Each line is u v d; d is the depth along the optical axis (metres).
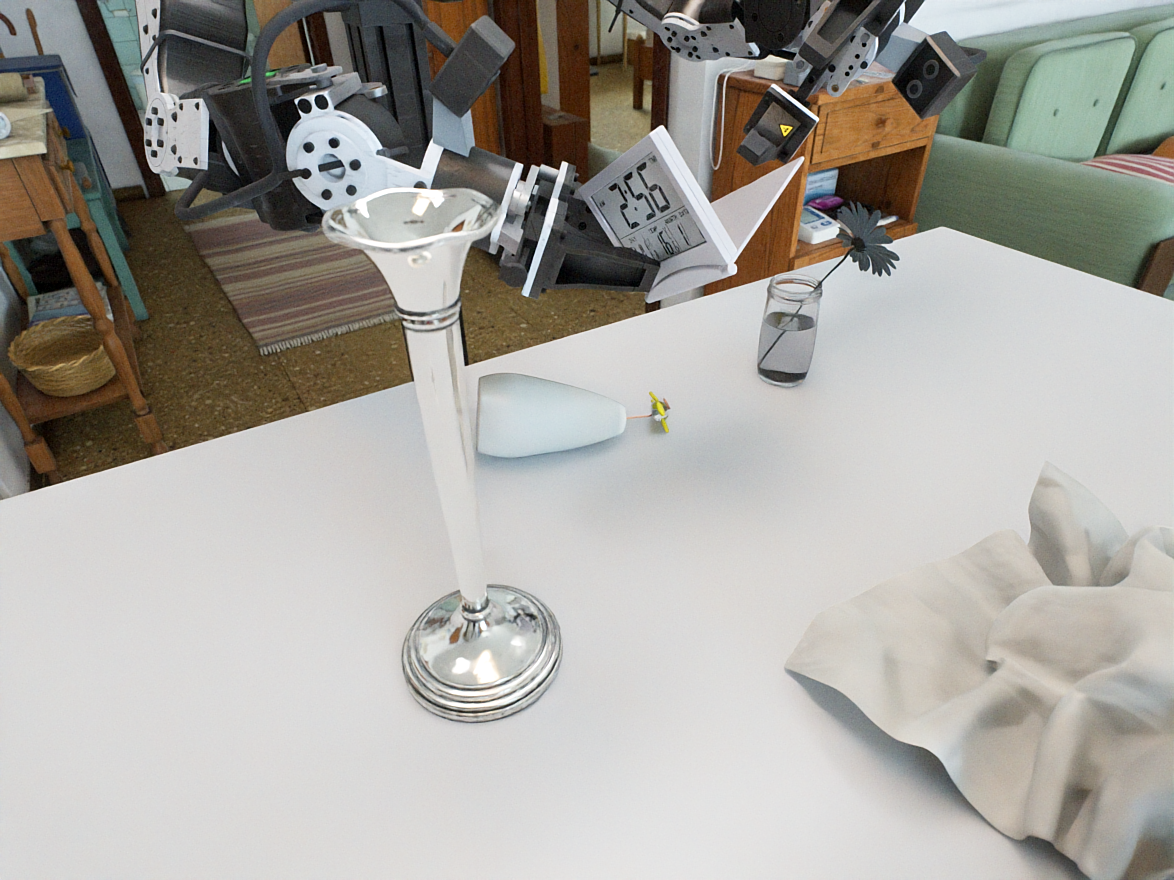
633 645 0.417
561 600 0.446
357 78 0.446
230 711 0.391
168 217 3.591
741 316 0.747
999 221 1.922
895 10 0.484
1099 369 0.641
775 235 1.891
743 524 0.495
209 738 0.379
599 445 0.574
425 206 0.294
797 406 0.610
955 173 1.987
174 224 3.505
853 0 0.480
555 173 0.475
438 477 0.334
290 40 4.132
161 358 2.424
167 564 0.483
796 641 0.415
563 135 3.112
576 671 0.404
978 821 0.333
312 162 0.414
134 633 0.437
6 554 0.496
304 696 0.397
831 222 1.958
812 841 0.327
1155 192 1.656
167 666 0.416
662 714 0.381
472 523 0.351
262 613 0.445
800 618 0.429
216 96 0.453
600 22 6.487
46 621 0.447
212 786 0.358
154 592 0.463
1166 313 0.719
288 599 0.454
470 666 0.385
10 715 0.394
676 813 0.339
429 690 0.385
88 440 2.049
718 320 0.741
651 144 0.386
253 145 0.467
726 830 0.332
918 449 0.557
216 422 2.102
